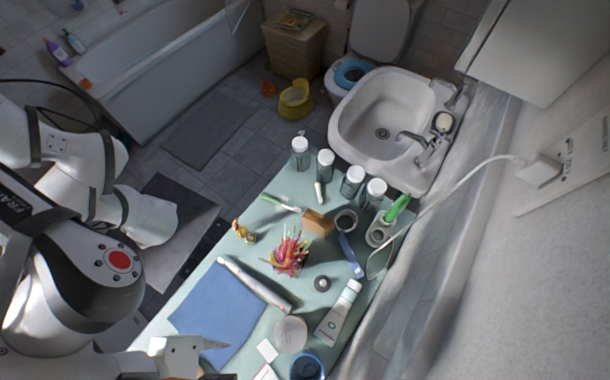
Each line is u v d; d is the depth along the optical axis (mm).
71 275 181
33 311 174
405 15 1301
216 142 1882
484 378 170
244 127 1952
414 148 790
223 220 1561
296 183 756
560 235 181
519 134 369
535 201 228
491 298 223
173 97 1875
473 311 238
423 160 731
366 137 992
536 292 173
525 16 261
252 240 651
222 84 2222
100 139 485
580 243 157
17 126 352
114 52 1829
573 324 129
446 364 224
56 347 189
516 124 402
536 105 325
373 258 636
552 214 204
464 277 290
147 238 713
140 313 1292
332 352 536
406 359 257
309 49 1829
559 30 248
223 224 1548
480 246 303
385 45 1493
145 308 1325
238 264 643
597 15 218
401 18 1325
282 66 2095
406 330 313
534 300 171
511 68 313
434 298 288
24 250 172
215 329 565
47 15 1414
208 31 1814
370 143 977
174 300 603
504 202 305
